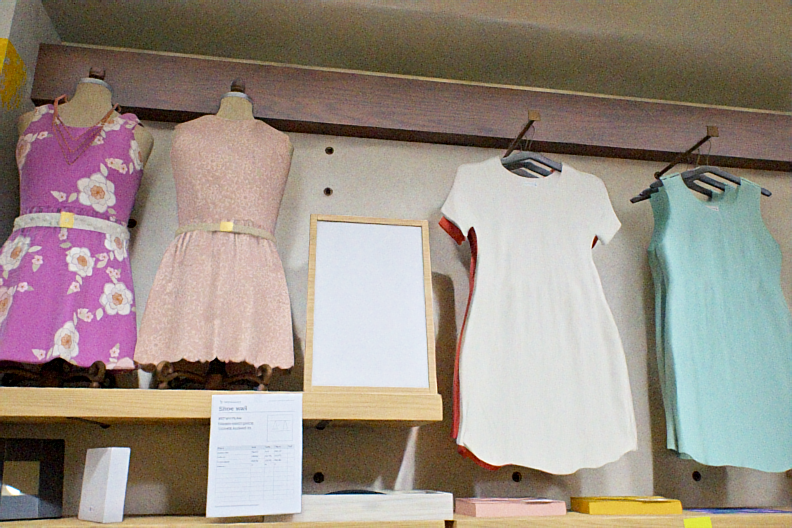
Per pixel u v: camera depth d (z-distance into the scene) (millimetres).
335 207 2193
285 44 2304
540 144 2340
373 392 1714
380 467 1973
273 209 1897
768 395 1948
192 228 1791
